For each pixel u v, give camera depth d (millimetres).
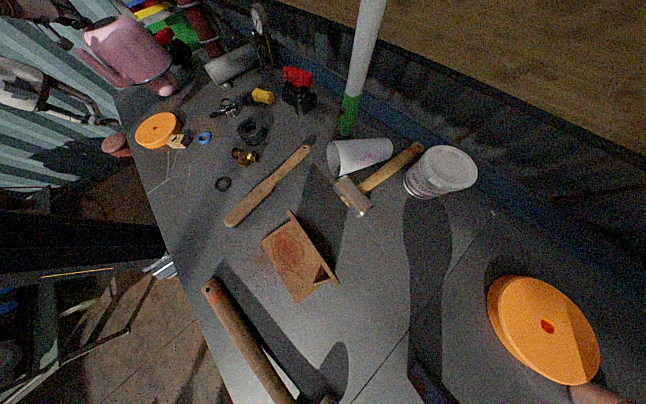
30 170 1160
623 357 210
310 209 338
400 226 311
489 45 185
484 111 287
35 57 861
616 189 217
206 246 321
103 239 666
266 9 548
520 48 169
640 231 232
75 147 1232
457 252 284
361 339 244
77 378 906
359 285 275
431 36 221
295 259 292
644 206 213
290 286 275
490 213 306
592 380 199
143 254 801
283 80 531
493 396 206
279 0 384
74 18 333
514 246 280
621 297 237
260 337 254
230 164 401
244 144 425
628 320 225
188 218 349
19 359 663
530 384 207
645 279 212
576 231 241
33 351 722
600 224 253
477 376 215
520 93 191
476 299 253
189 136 455
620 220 234
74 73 988
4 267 421
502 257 274
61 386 894
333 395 219
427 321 246
